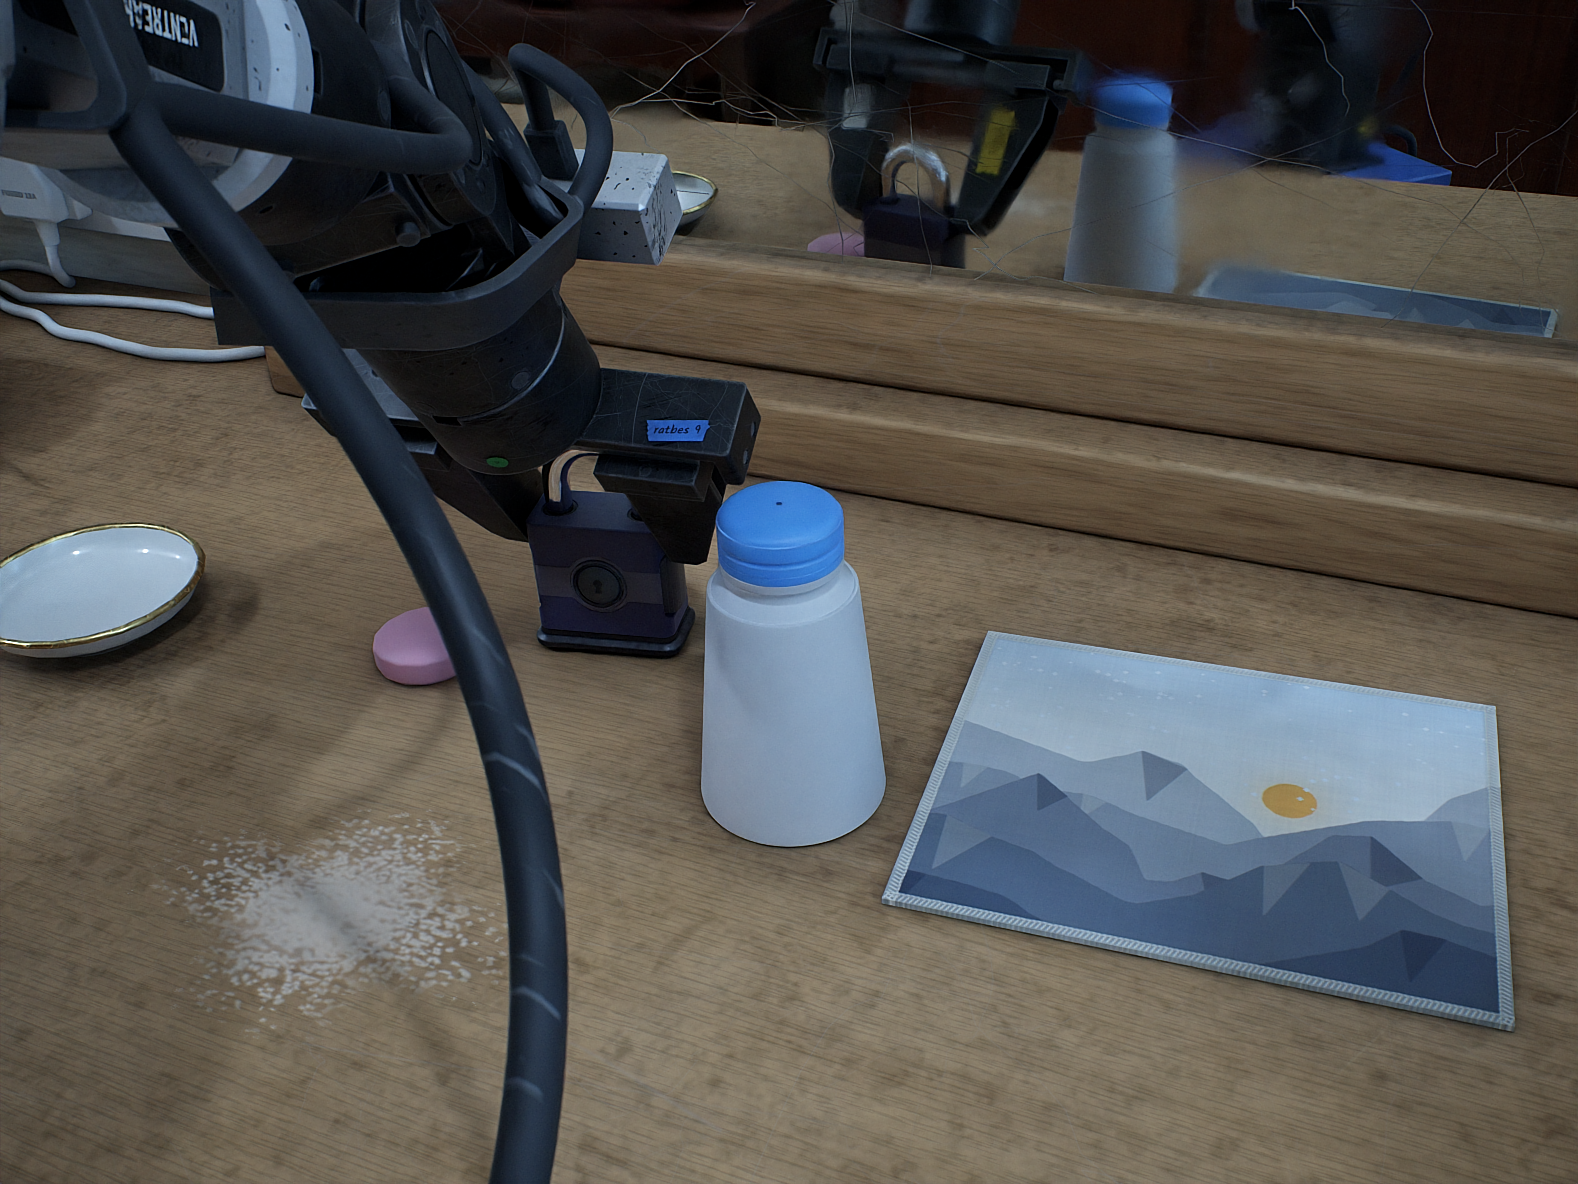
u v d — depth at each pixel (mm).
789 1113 418
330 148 262
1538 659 572
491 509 568
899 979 456
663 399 491
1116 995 447
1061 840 498
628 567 575
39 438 774
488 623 212
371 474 215
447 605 211
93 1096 432
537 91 455
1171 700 556
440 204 376
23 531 697
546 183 430
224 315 399
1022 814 509
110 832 524
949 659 587
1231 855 489
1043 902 475
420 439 517
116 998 462
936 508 681
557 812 523
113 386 822
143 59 230
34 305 921
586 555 576
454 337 420
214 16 276
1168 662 575
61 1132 422
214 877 504
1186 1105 415
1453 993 439
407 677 582
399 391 452
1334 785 515
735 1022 445
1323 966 450
